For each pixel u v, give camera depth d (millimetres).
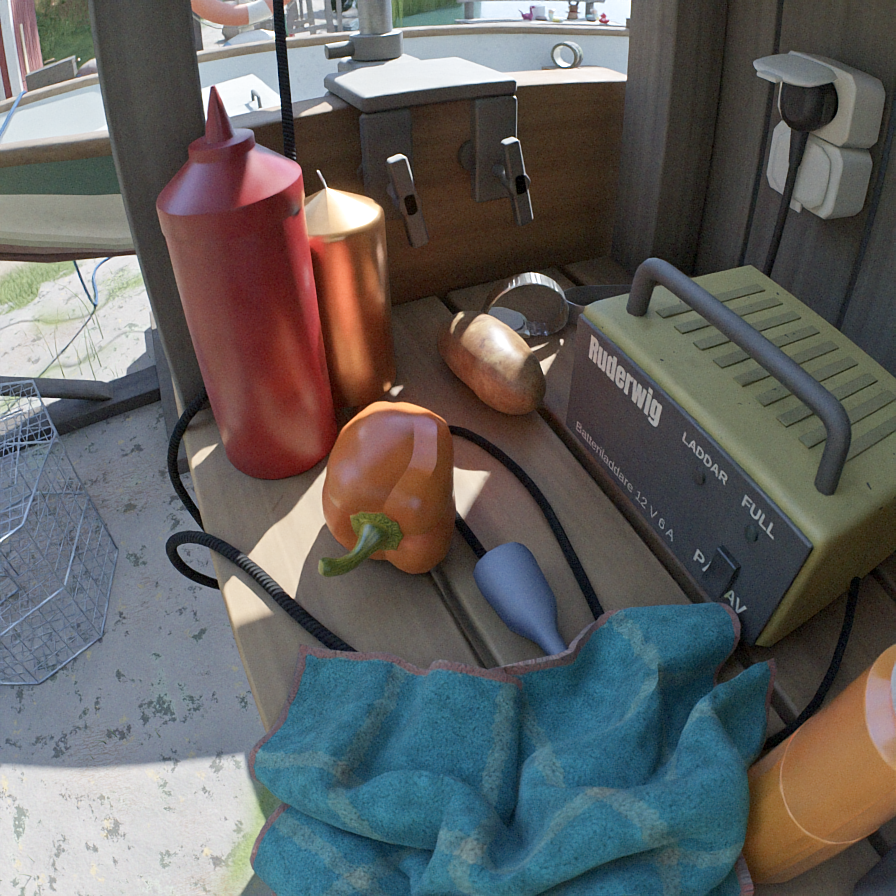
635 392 342
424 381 488
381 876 228
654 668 277
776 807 192
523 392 420
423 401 472
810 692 298
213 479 419
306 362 378
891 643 312
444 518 349
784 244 485
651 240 559
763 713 255
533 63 2277
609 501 402
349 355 438
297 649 331
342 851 234
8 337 2046
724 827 193
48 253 1341
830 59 345
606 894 183
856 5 311
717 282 389
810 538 252
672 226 555
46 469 1549
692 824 191
